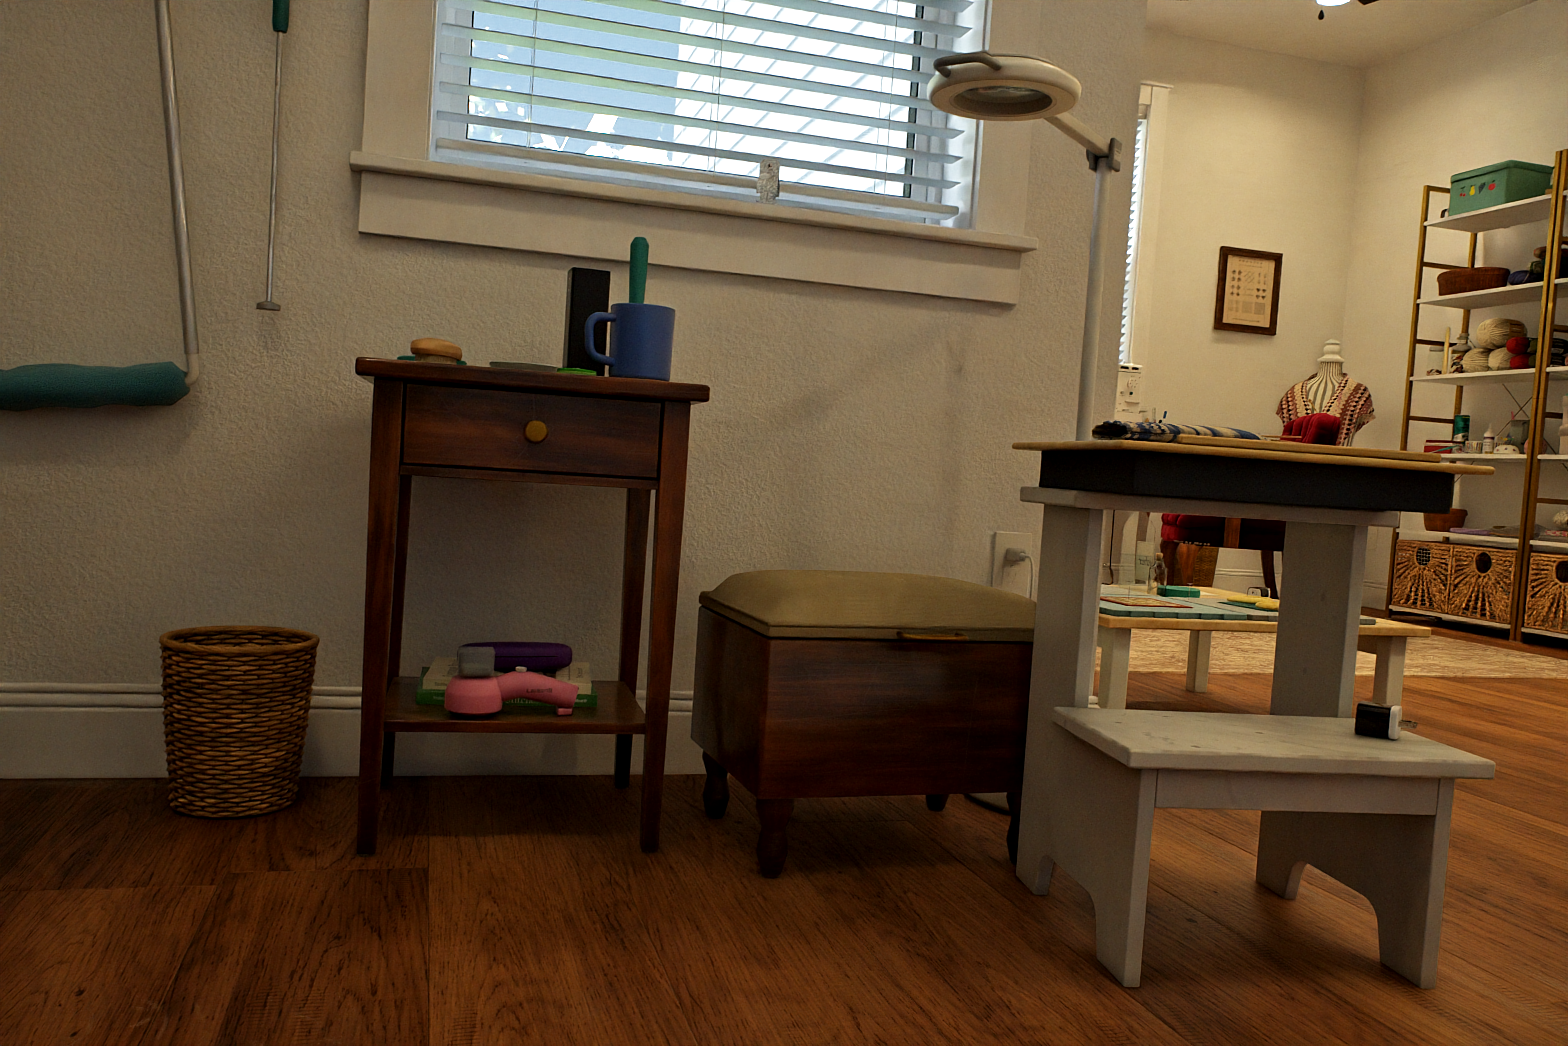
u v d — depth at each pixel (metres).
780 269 1.964
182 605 1.772
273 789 1.625
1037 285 2.108
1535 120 5.309
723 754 1.607
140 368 1.688
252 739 1.590
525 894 1.396
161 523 1.757
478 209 1.831
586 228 1.877
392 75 1.784
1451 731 2.812
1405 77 6.042
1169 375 6.108
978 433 2.096
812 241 1.976
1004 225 2.063
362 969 1.170
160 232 1.732
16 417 1.698
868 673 1.502
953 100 1.617
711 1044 1.065
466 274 1.849
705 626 1.716
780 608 1.488
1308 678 1.528
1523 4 5.380
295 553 1.809
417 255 1.828
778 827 1.497
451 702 1.532
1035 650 1.551
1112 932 1.279
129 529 1.746
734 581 1.689
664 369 1.594
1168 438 1.286
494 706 1.543
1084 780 1.374
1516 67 5.417
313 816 1.631
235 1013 1.065
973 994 1.204
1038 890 1.507
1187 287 6.103
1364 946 1.405
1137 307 6.013
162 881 1.362
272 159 1.735
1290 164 6.219
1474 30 5.649
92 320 1.716
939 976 1.242
